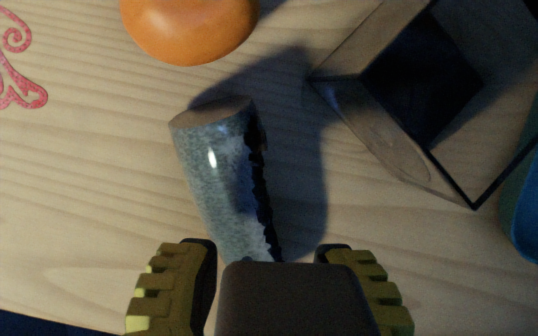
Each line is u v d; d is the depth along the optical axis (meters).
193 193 0.218
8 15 0.224
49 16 0.228
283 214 0.263
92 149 0.242
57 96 0.235
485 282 0.290
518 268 0.293
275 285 0.074
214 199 0.208
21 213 0.241
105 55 0.235
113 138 0.242
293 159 0.259
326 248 0.170
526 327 0.302
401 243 0.277
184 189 0.252
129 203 0.249
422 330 0.289
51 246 0.246
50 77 0.233
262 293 0.071
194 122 0.207
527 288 0.297
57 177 0.241
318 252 0.170
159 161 0.248
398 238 0.276
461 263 0.285
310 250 0.269
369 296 0.139
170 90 0.243
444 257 0.283
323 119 0.258
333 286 0.074
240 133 0.200
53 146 0.238
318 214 0.266
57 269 0.249
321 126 0.258
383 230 0.273
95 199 0.246
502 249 0.289
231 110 0.207
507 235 0.267
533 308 0.300
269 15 0.244
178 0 0.186
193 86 0.244
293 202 0.262
